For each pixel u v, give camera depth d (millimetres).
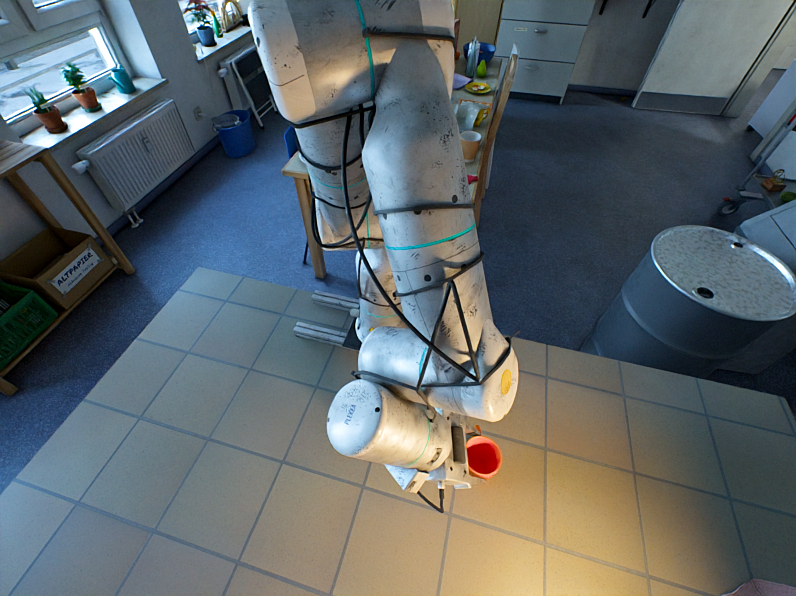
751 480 813
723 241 1446
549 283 2279
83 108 2347
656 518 765
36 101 2054
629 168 3133
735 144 3406
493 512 771
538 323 2082
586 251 2466
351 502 782
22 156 1673
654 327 1405
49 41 2182
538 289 2247
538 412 911
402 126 341
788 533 749
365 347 538
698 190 2928
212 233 2569
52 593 683
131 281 2275
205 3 3011
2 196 1919
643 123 3670
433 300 396
